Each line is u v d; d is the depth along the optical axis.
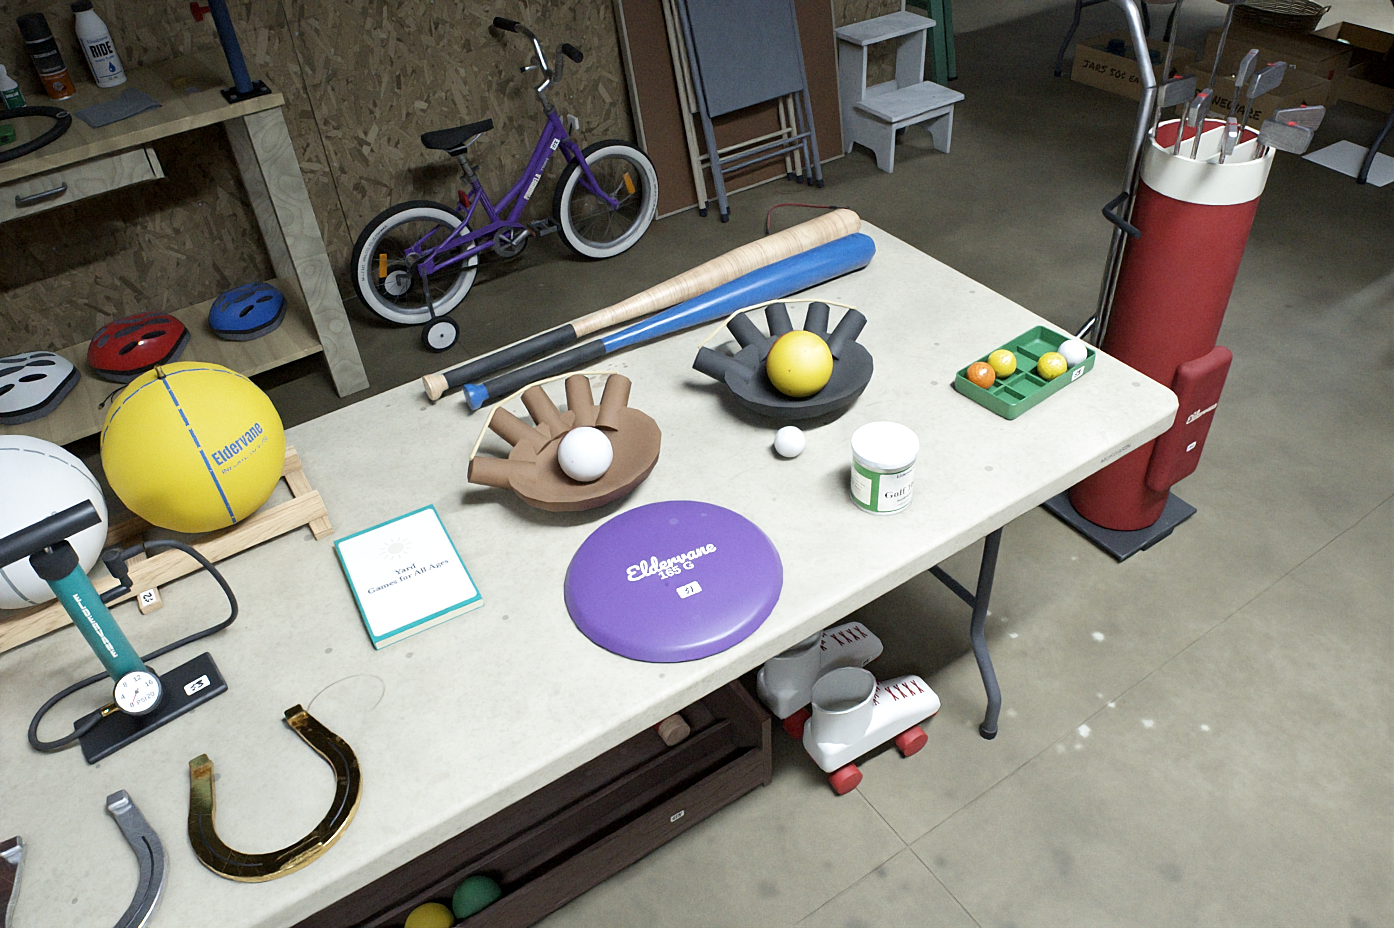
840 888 1.685
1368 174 3.590
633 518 1.290
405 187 3.198
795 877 1.705
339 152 3.025
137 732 1.090
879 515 1.298
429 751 1.064
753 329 1.521
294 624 1.214
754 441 1.430
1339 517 2.274
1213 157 1.721
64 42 2.489
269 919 0.940
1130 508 2.189
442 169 3.235
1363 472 2.384
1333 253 3.174
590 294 3.231
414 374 2.942
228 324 2.754
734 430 1.452
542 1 3.123
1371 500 2.309
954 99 3.738
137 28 2.563
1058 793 1.793
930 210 3.541
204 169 2.838
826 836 1.759
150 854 0.973
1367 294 2.980
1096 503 2.223
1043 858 1.701
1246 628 2.049
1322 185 3.541
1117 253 2.025
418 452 1.456
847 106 3.841
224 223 2.947
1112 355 2.021
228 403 1.206
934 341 1.595
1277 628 2.043
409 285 3.262
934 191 3.654
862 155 3.929
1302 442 2.481
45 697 1.146
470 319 3.159
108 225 2.773
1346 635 2.017
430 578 1.241
